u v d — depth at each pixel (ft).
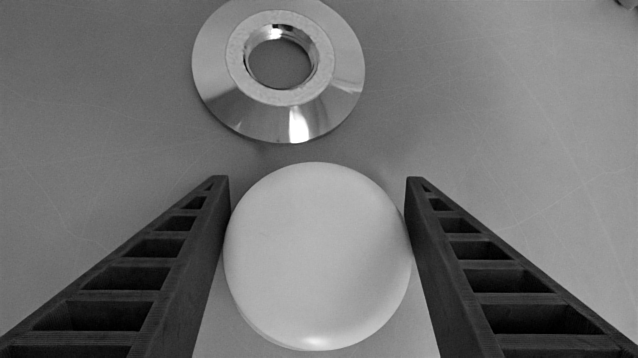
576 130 0.548
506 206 0.513
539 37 0.578
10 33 0.503
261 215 0.393
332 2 0.558
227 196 0.438
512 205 0.514
